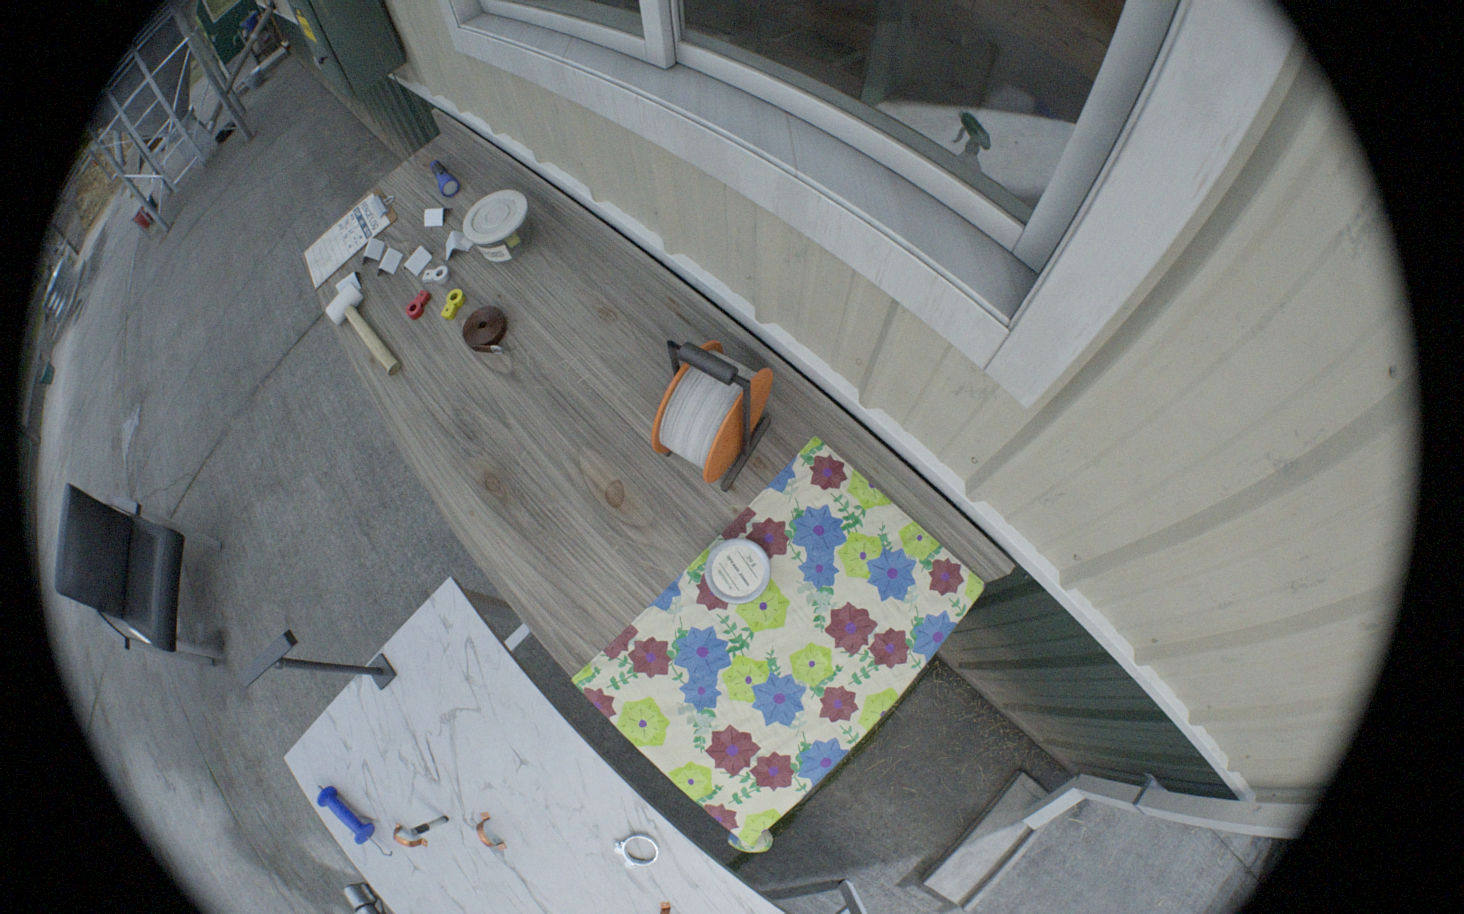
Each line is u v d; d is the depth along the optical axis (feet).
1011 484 2.389
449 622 3.243
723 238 2.843
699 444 2.704
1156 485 1.566
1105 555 2.073
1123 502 1.785
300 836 4.301
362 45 3.583
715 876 2.585
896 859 4.416
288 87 12.144
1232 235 0.769
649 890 2.548
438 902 2.414
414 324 3.724
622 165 3.019
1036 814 3.998
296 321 7.460
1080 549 2.230
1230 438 1.147
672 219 3.043
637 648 2.844
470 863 2.578
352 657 5.415
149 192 9.065
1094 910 3.606
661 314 3.617
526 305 3.709
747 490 3.155
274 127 10.868
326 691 5.221
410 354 3.623
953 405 2.358
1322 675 0.957
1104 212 1.062
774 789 2.517
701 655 2.820
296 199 8.908
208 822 4.006
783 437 3.263
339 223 4.285
